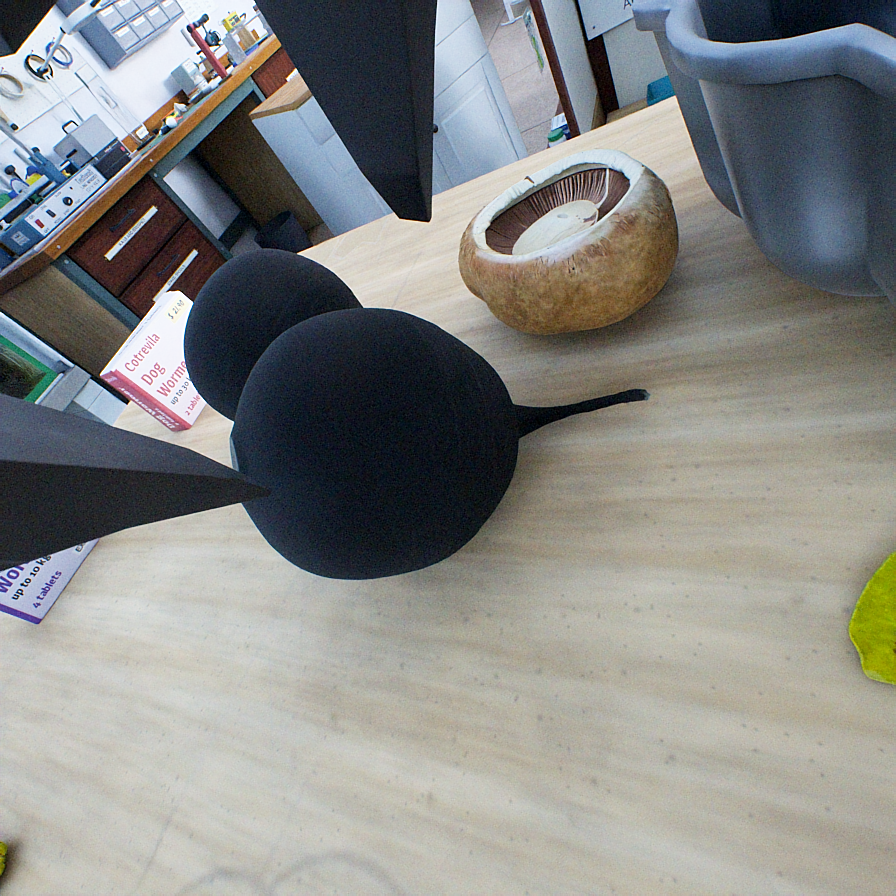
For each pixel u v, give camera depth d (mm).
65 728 232
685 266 214
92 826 191
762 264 194
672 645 133
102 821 190
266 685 190
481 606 167
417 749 149
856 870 96
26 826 208
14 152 2104
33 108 2160
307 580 213
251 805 164
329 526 131
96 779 204
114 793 195
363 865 138
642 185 183
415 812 139
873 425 141
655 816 115
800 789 106
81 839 190
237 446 144
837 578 124
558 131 1500
